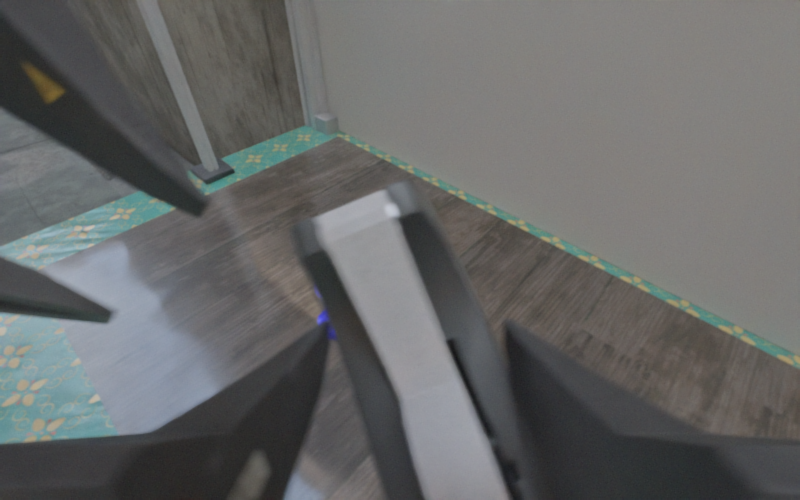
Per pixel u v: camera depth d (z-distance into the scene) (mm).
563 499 87
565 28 435
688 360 439
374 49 650
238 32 1076
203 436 62
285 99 1092
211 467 65
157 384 405
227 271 526
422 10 548
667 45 381
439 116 629
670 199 453
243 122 1368
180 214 616
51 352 431
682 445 52
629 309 492
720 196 417
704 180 419
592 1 404
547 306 493
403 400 112
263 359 429
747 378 424
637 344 454
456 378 112
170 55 557
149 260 539
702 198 430
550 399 90
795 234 390
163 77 1696
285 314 475
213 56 1258
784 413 396
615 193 495
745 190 399
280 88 1079
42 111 98
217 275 520
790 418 392
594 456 73
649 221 484
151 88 1900
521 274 534
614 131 456
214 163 688
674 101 401
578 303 498
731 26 343
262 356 432
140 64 1820
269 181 690
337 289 114
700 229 448
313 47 735
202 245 563
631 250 521
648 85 409
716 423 387
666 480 55
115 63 2109
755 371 431
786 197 379
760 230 408
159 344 440
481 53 521
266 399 82
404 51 608
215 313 474
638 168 460
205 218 609
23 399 391
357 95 742
